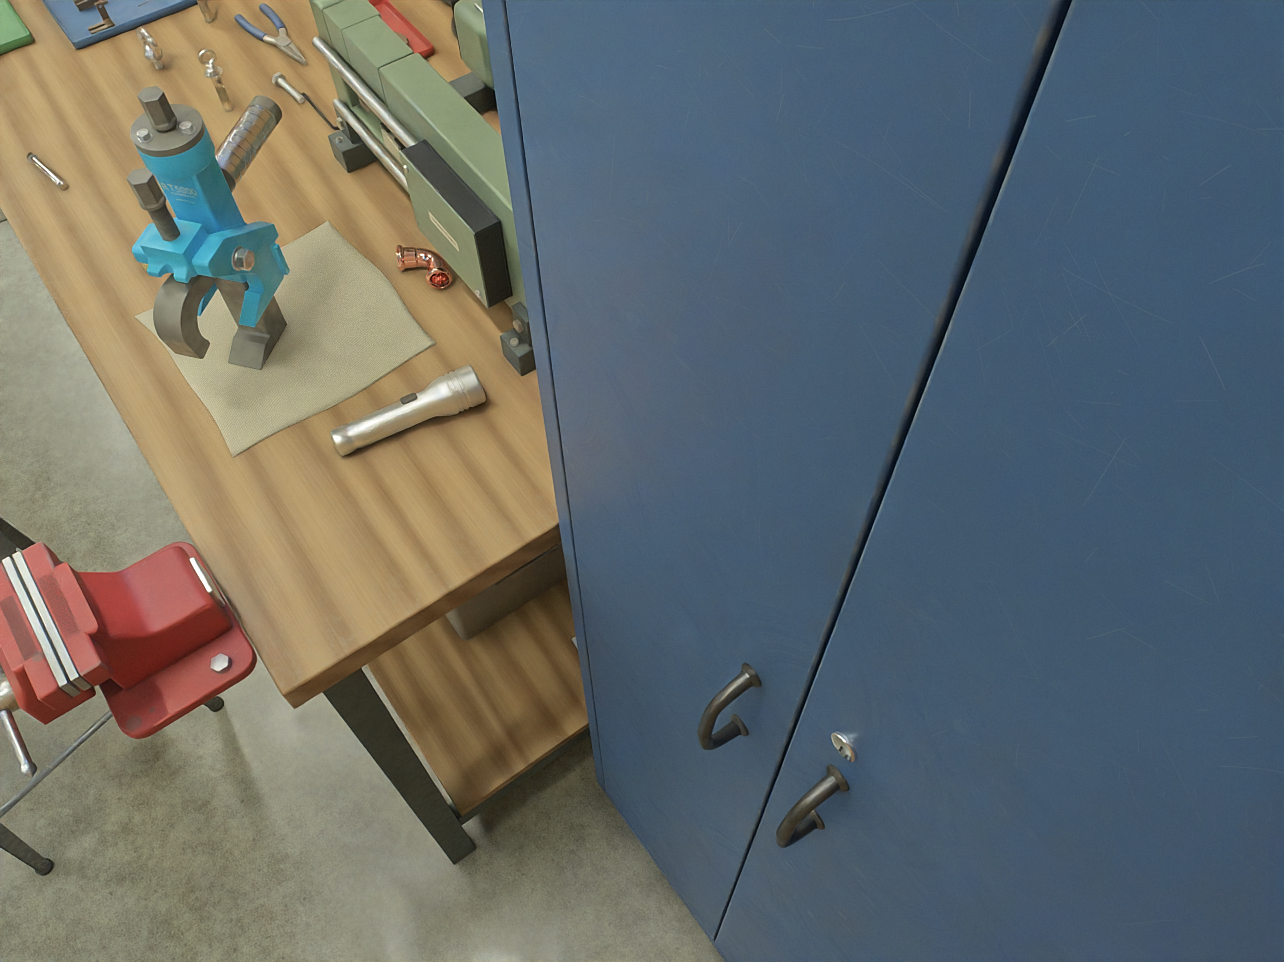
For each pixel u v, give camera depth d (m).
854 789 0.688
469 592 1.030
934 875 0.648
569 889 1.708
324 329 1.178
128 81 1.415
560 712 1.662
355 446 1.075
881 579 0.497
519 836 1.753
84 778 1.807
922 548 0.450
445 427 1.106
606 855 1.736
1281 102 0.224
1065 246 0.295
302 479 1.072
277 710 1.872
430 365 1.151
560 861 1.731
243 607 0.994
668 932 1.672
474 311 1.193
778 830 0.728
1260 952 0.397
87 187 1.304
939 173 0.321
